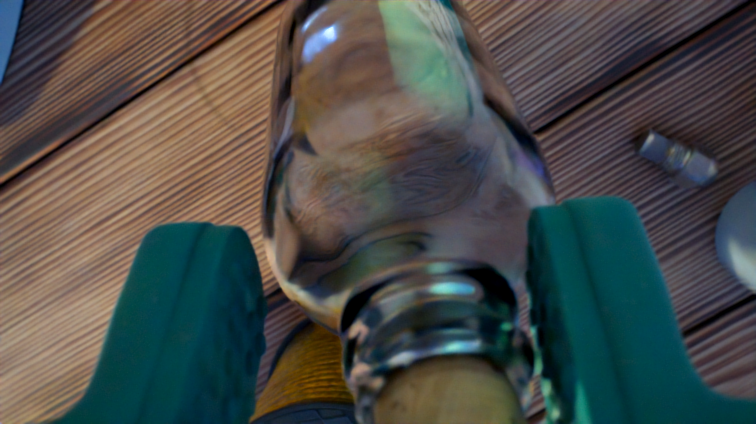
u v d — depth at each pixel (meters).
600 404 0.055
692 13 0.267
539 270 0.073
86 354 0.299
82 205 0.290
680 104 0.271
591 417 0.054
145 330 0.065
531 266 0.075
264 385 0.296
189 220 0.288
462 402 0.059
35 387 0.302
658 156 0.264
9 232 0.293
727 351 0.283
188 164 0.285
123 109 0.284
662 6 0.267
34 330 0.299
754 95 0.270
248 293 0.079
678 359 0.057
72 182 0.289
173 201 0.288
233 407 0.071
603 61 0.271
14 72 0.285
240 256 0.079
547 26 0.270
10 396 0.303
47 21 0.281
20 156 0.289
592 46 0.271
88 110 0.285
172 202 0.288
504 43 0.272
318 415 0.189
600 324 0.060
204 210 0.288
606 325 0.060
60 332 0.298
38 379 0.301
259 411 0.214
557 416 0.068
